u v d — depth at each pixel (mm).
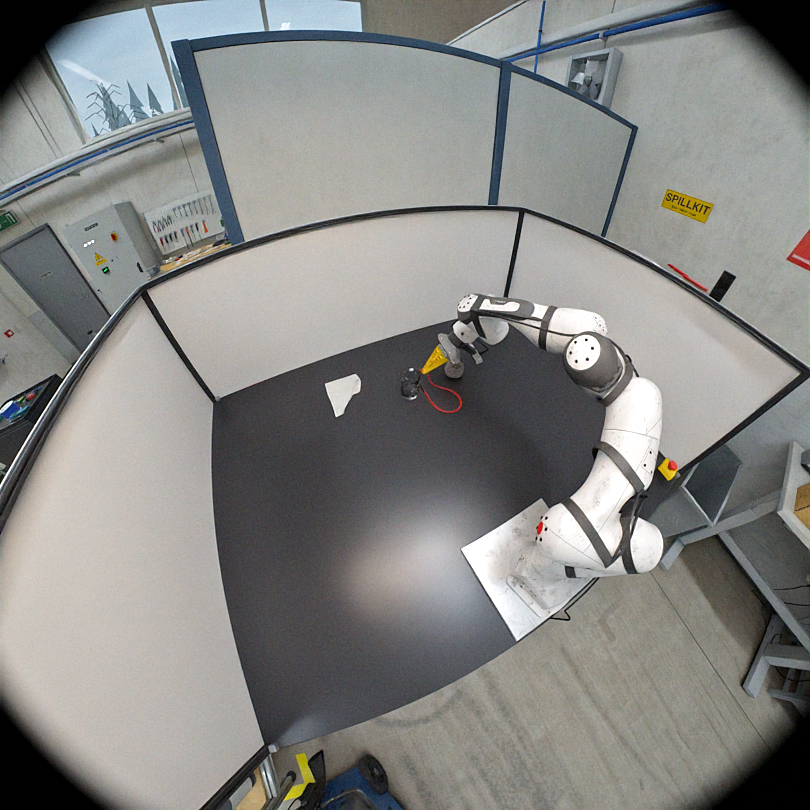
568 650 883
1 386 1392
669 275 588
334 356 1221
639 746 491
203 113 399
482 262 1209
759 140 411
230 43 302
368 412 1003
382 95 557
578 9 615
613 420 372
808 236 408
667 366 719
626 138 873
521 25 907
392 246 969
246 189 631
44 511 190
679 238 955
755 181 499
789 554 633
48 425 228
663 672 684
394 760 599
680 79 515
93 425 341
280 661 457
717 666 610
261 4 1079
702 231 819
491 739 644
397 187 840
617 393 372
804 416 580
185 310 741
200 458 778
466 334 844
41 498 192
